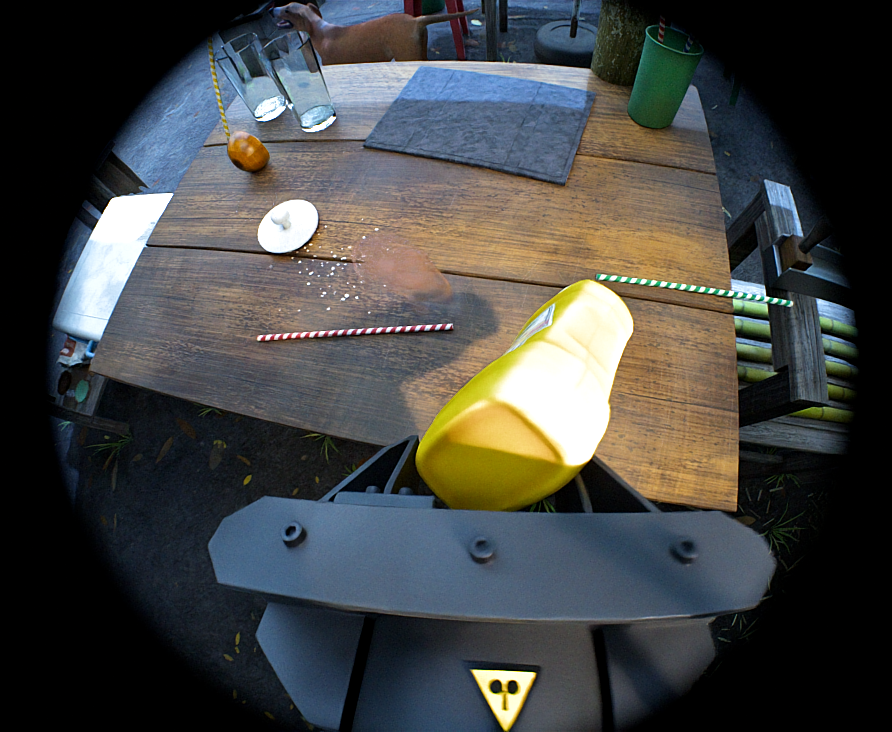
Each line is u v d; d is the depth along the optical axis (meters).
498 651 0.062
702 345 0.321
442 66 0.493
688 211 0.369
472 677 0.058
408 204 0.409
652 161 0.396
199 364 0.372
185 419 1.338
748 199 1.392
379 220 0.406
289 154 0.463
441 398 0.332
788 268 0.373
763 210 0.473
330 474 1.213
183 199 0.463
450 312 0.359
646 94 0.376
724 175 1.444
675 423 0.302
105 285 0.704
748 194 1.401
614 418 0.310
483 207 0.396
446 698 0.056
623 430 0.305
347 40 1.371
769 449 1.078
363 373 0.348
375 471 0.128
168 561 1.164
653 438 0.300
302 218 0.408
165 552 1.176
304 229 0.402
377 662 0.069
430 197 0.409
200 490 1.240
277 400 0.349
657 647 0.071
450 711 0.054
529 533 0.067
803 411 0.579
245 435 1.290
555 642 0.066
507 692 0.056
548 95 0.443
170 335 0.389
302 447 1.253
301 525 0.068
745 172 1.441
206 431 1.312
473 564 0.062
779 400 0.405
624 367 0.323
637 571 0.058
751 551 0.058
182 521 1.209
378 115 0.468
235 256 0.414
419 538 0.067
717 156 1.482
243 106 0.521
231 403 0.353
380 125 0.453
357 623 0.081
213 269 0.412
